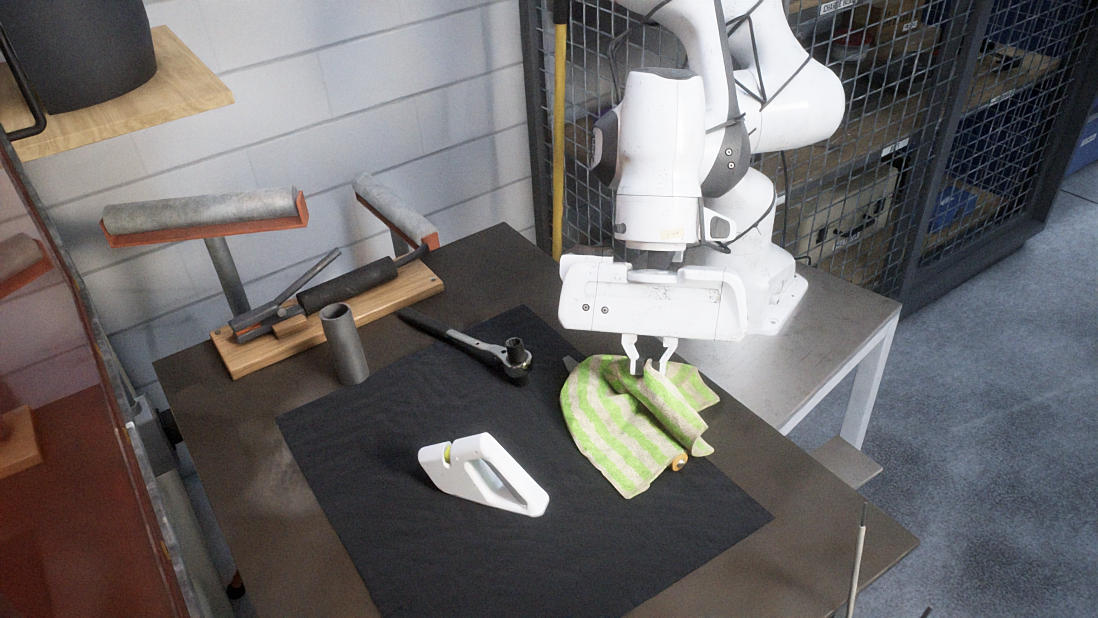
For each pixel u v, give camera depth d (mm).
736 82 971
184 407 963
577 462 848
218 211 1240
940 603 1593
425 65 1806
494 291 1109
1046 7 2283
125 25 965
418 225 1522
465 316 1068
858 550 649
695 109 770
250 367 998
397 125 1842
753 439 859
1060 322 2241
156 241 1269
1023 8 2336
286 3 1569
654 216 777
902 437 1945
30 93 766
